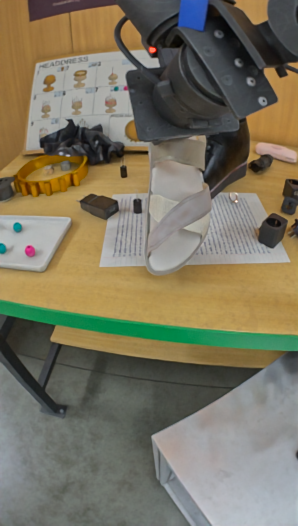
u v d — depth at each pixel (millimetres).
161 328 364
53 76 727
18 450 936
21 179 620
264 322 356
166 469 429
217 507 264
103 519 745
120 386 1164
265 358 986
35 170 719
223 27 141
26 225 528
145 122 247
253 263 434
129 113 723
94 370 1222
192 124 215
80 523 727
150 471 892
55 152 689
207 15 142
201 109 186
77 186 632
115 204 530
